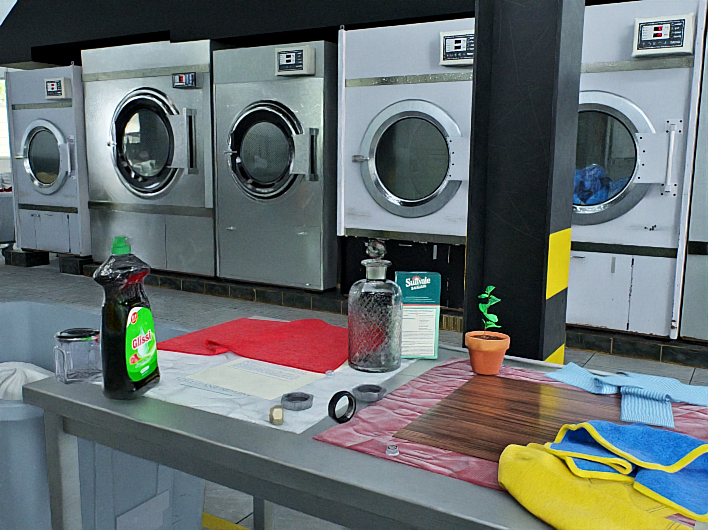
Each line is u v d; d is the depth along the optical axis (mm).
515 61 1625
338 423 1050
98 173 7015
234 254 6196
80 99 7023
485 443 980
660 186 4254
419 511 817
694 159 4228
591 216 4457
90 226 7190
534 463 829
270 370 1310
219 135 6104
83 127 7084
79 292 6364
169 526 1707
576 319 4639
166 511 1689
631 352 4419
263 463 939
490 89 1666
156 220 6662
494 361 1278
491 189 1698
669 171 4160
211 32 5995
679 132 4158
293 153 5659
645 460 857
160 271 6848
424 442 981
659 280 4334
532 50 1601
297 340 1511
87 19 6796
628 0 4399
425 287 1366
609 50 4309
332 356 1391
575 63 1597
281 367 1329
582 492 796
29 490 1358
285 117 5654
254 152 6586
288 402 1102
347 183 5445
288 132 5659
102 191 7019
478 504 813
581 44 1628
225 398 1156
